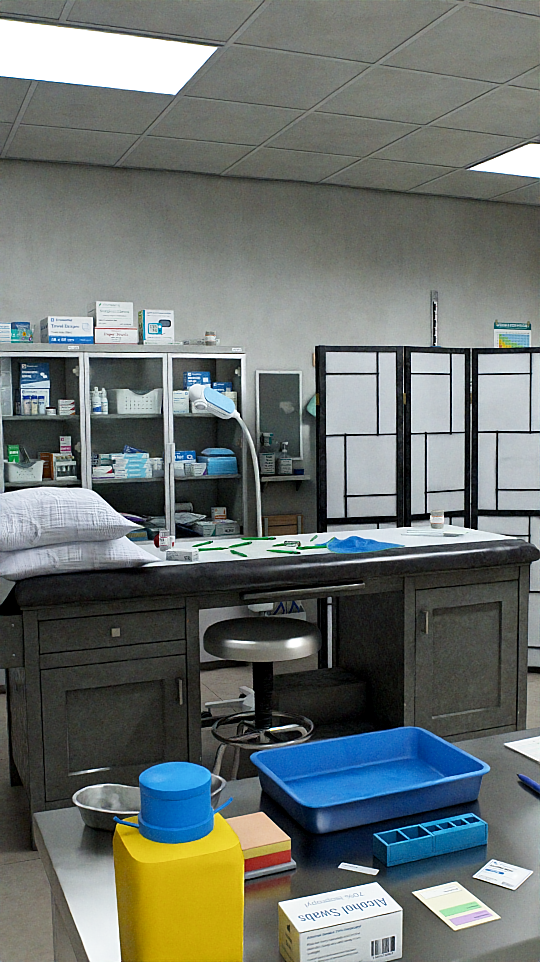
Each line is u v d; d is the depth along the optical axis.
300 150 4.697
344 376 4.424
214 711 4.223
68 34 3.165
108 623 2.914
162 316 4.688
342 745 1.329
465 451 4.708
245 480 4.880
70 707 2.895
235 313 5.267
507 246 5.934
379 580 3.276
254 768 3.537
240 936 0.811
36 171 4.803
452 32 3.205
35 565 2.816
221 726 4.019
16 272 4.799
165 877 0.774
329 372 4.407
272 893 0.986
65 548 2.877
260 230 5.292
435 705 3.409
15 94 3.783
